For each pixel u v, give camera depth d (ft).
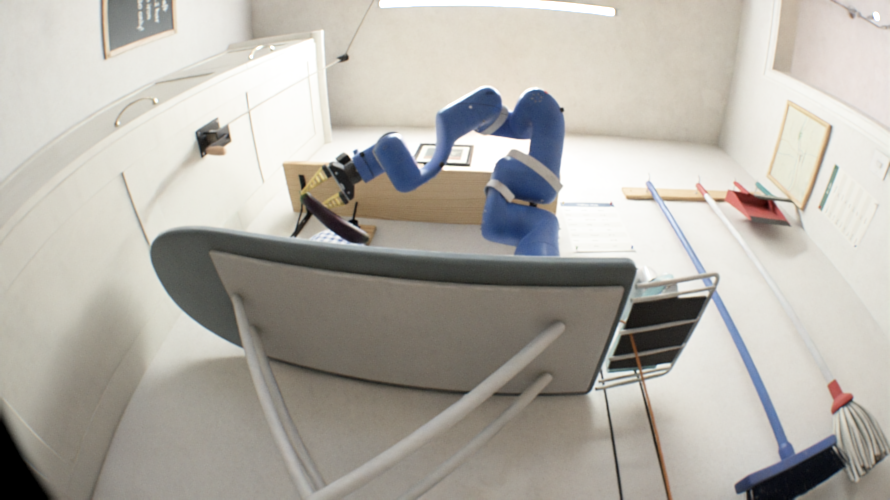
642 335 2.040
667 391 2.297
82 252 1.259
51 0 1.078
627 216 4.440
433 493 1.610
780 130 4.743
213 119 3.010
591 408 2.223
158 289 2.131
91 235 1.380
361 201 4.040
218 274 1.860
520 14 5.870
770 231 4.156
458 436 2.006
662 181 5.301
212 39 4.632
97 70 2.241
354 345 2.011
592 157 5.915
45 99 1.393
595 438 2.001
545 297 1.780
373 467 1.020
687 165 5.862
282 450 1.064
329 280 1.760
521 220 2.681
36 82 1.186
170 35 3.537
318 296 1.822
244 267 1.758
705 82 6.306
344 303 1.835
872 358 2.033
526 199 2.882
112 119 2.020
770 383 2.181
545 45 6.109
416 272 1.764
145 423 1.294
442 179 3.908
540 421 2.138
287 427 1.444
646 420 2.093
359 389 2.238
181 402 1.639
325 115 5.768
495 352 1.989
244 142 3.649
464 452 1.597
